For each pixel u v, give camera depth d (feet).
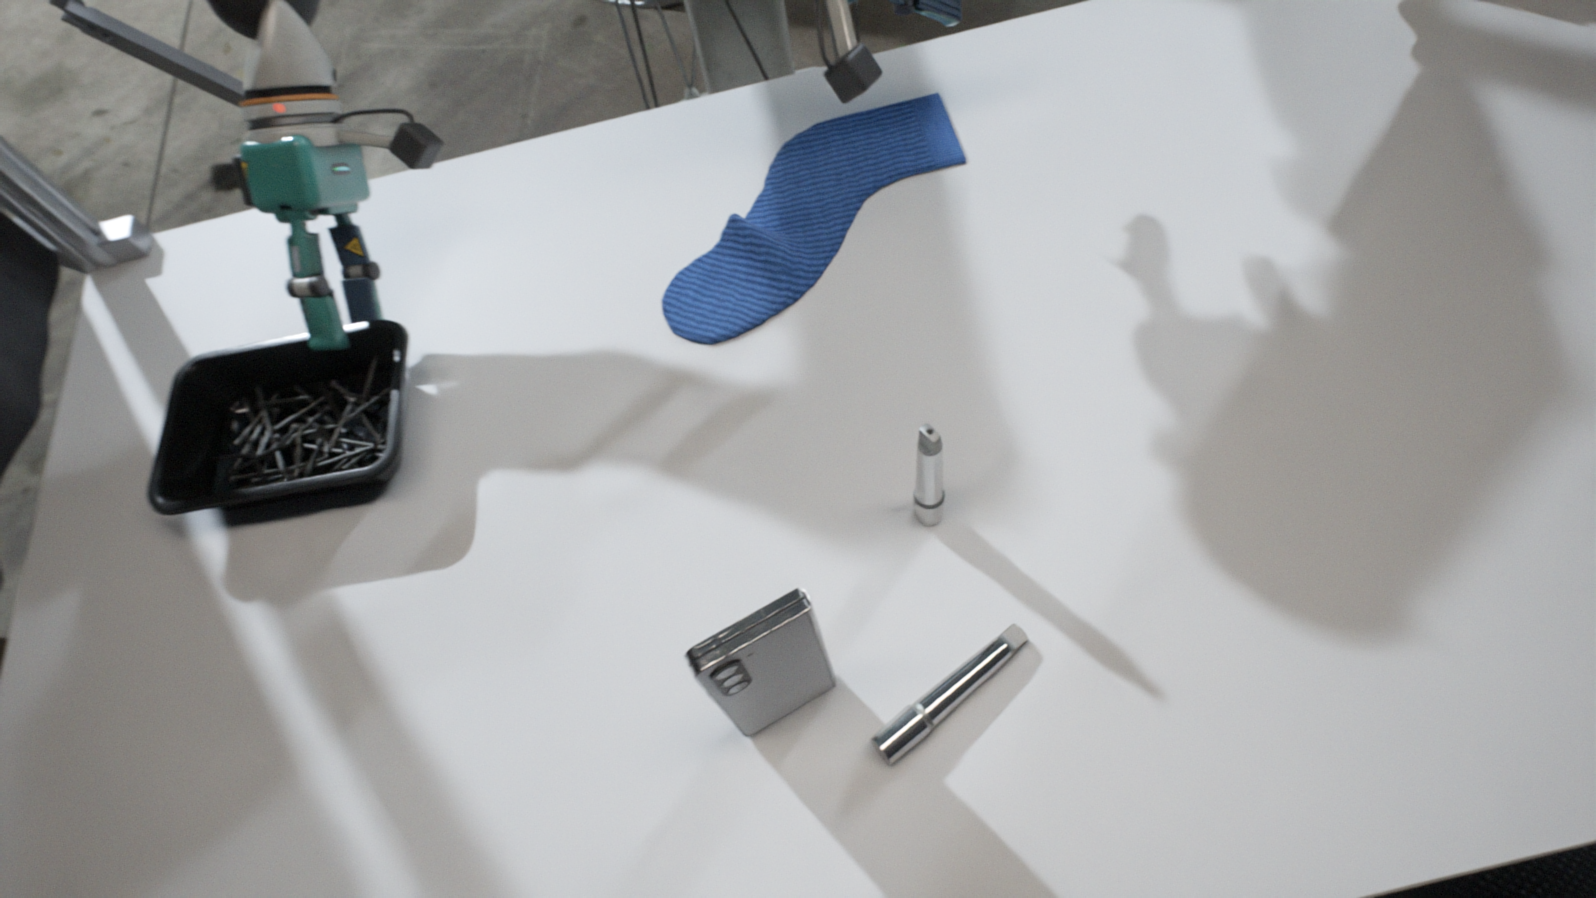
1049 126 2.563
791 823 1.803
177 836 1.934
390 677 2.041
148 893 1.887
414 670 2.042
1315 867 1.665
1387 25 2.589
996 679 1.884
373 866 1.859
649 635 2.015
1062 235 2.384
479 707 1.986
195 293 2.654
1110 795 1.760
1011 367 2.220
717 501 2.146
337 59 7.373
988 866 1.728
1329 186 2.356
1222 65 2.592
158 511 2.130
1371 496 1.969
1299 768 1.743
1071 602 1.939
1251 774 1.748
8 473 5.830
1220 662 1.848
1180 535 1.979
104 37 6.112
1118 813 1.744
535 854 1.833
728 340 2.355
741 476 2.169
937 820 1.775
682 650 1.991
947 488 2.093
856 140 2.605
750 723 1.815
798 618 1.475
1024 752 1.813
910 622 1.960
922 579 2.001
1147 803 1.746
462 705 1.992
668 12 7.155
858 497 2.109
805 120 2.685
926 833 1.767
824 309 2.364
